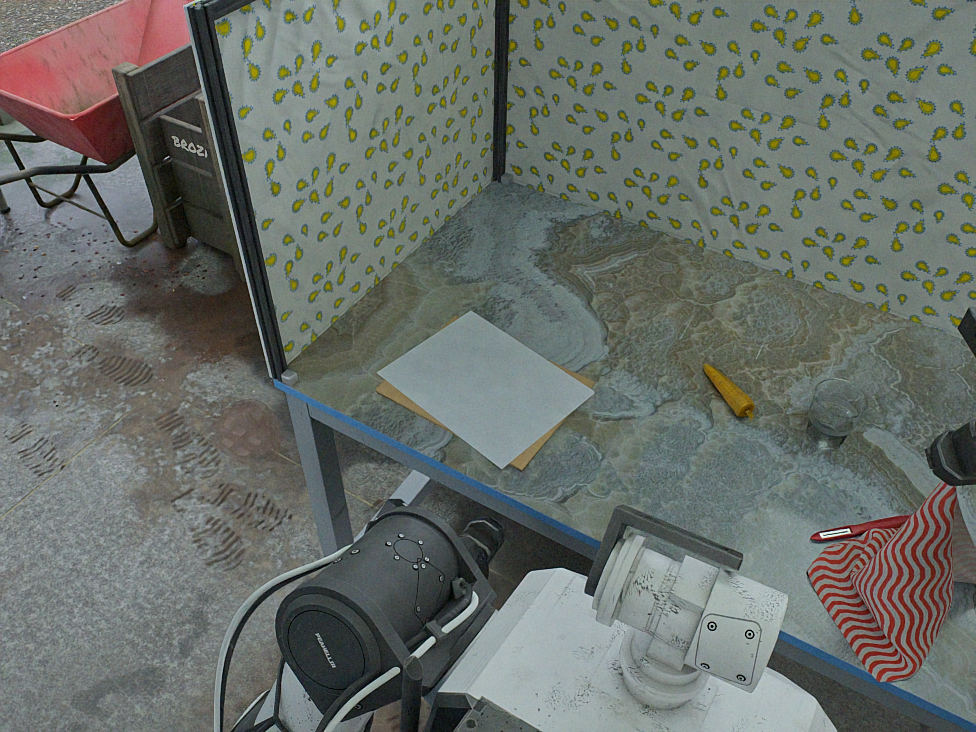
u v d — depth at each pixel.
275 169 1.179
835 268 1.501
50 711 1.767
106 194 3.168
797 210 1.473
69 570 2.016
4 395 2.424
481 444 1.264
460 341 1.423
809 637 1.050
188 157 2.645
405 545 0.667
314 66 1.167
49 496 2.171
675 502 1.198
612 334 1.446
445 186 1.618
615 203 1.674
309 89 1.176
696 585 0.528
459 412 1.309
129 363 2.524
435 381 1.356
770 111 1.389
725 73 1.391
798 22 1.278
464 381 1.357
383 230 1.486
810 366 1.396
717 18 1.341
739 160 1.474
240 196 1.110
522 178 1.761
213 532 2.102
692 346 1.427
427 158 1.521
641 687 0.559
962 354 1.422
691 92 1.444
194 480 2.217
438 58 1.428
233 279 2.812
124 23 3.099
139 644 1.884
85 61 3.003
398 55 1.326
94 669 1.838
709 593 0.524
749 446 1.272
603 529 1.164
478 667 0.592
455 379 1.360
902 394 1.353
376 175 1.402
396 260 1.564
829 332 1.457
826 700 1.809
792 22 1.283
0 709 1.766
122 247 2.933
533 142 1.689
